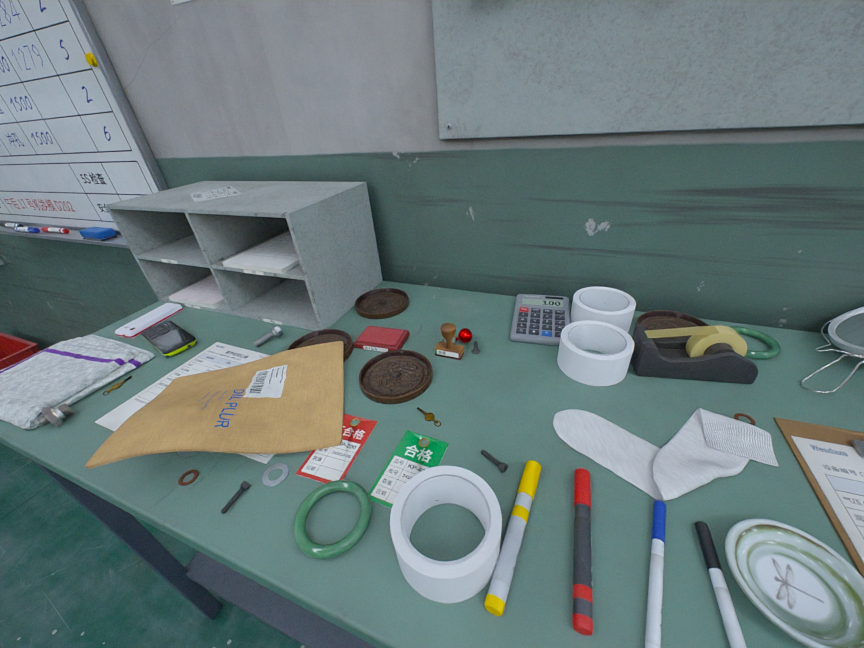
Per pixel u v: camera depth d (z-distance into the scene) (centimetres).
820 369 48.1
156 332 68.9
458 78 57.6
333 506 38.0
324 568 32.9
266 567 33.3
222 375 56.7
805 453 38.8
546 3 48.9
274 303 77.4
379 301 75.9
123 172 100.5
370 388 52.8
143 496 40.6
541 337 59.2
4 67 95.9
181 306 79.2
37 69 91.6
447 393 51.3
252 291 79.3
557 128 56.2
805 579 28.9
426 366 56.3
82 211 118.9
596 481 38.3
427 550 33.6
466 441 43.9
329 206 63.6
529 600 29.8
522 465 40.6
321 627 83.8
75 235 120.9
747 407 45.3
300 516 36.1
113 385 57.9
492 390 51.2
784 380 48.8
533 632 28.0
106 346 66.4
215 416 45.0
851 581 27.8
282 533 35.9
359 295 76.9
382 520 36.4
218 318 75.1
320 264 63.7
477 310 70.4
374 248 79.7
